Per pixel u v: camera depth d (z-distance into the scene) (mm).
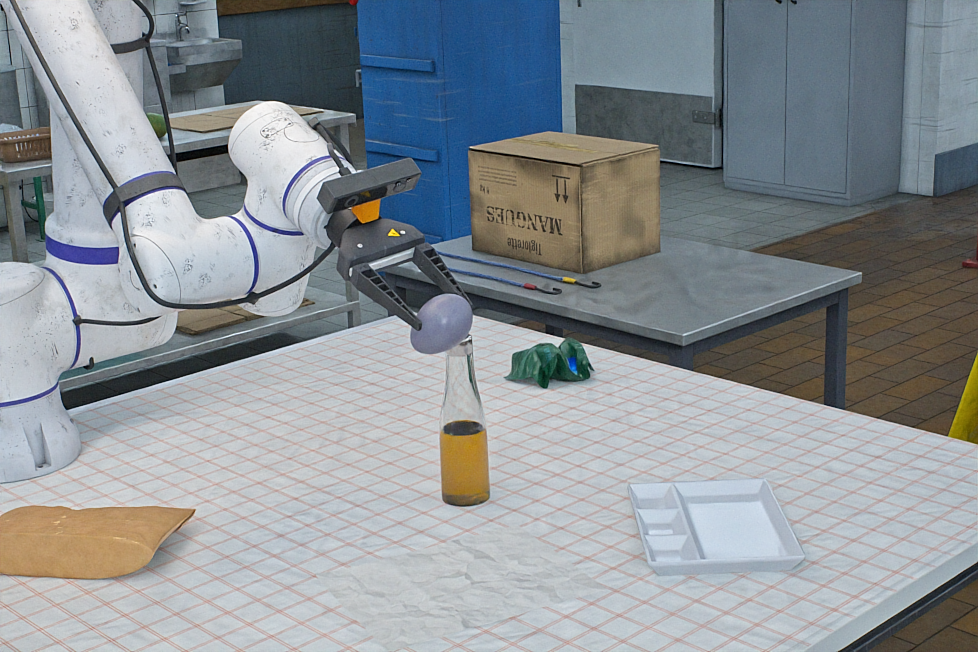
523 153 3399
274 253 1842
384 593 1757
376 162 6030
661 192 8039
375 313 6005
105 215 1811
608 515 1946
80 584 1814
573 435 2229
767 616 1667
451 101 5705
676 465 2101
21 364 2124
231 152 1842
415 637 1652
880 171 7644
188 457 2206
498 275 3348
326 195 1672
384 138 5958
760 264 3348
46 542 1820
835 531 1872
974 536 1843
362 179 1693
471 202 3547
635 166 3380
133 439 2287
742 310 3007
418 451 2192
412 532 1920
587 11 9003
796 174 7707
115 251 2174
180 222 1783
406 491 2050
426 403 2391
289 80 10497
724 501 1954
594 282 3239
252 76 10283
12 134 4654
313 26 10550
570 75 9353
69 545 1816
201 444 2255
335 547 1886
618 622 1668
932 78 7522
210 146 4866
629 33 8798
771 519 1890
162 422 2355
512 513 1965
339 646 1641
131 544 1802
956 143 7715
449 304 1653
